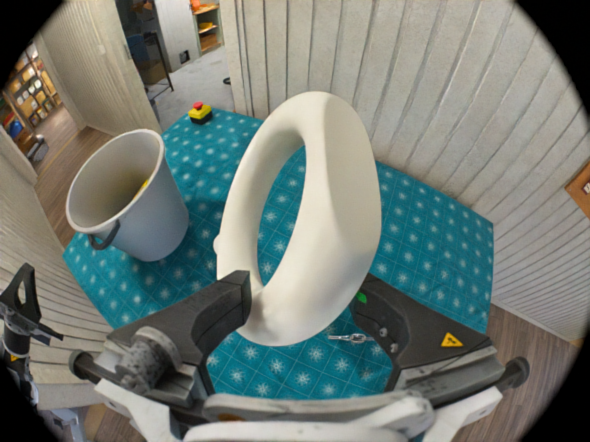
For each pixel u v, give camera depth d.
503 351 0.922
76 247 0.532
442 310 0.470
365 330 0.107
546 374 0.691
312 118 0.119
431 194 0.649
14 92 1.446
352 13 0.414
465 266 0.526
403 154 0.737
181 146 0.739
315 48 0.561
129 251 0.433
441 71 0.429
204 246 0.553
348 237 0.095
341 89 0.651
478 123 0.475
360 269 0.099
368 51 0.502
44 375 0.235
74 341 0.512
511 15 0.164
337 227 0.093
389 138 0.716
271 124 0.187
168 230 0.474
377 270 0.528
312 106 0.124
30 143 2.092
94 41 0.771
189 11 2.138
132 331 0.065
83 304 0.859
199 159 0.703
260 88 0.789
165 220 0.447
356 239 0.097
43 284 0.606
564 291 0.584
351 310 0.126
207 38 2.899
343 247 0.093
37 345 0.305
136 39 1.686
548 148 0.343
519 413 0.604
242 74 0.756
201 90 2.289
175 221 0.491
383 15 0.381
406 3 0.323
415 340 0.064
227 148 0.727
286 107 0.161
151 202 0.379
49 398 0.214
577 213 0.349
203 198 0.625
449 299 0.482
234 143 0.739
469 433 0.664
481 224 0.597
